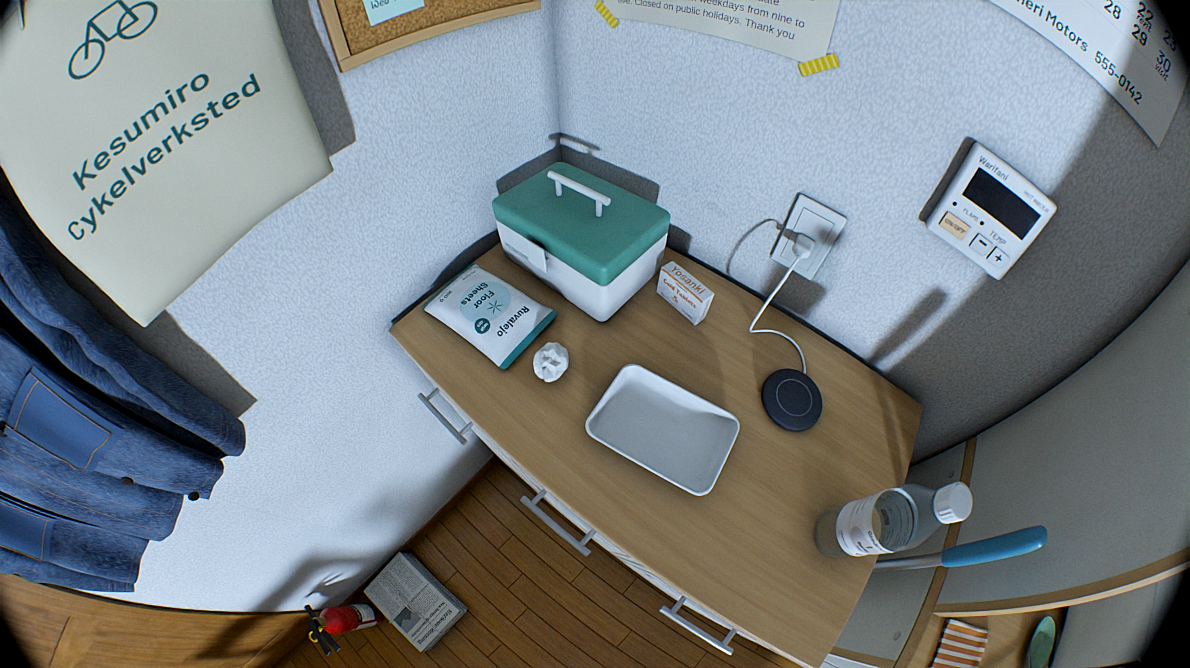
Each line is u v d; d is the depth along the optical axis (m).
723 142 0.440
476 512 1.130
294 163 0.260
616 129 0.543
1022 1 0.084
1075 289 0.176
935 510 0.191
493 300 0.520
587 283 0.487
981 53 0.154
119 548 0.181
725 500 0.386
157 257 0.181
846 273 0.432
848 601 0.290
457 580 0.987
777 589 0.316
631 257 0.477
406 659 0.801
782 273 0.513
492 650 0.849
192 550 0.340
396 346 0.595
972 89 0.184
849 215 0.380
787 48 0.298
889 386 0.455
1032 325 0.243
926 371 0.410
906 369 0.437
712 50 0.357
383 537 0.877
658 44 0.394
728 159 0.453
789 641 0.275
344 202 0.390
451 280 0.585
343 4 0.239
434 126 0.431
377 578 0.906
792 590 0.312
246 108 0.194
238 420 0.361
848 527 0.288
